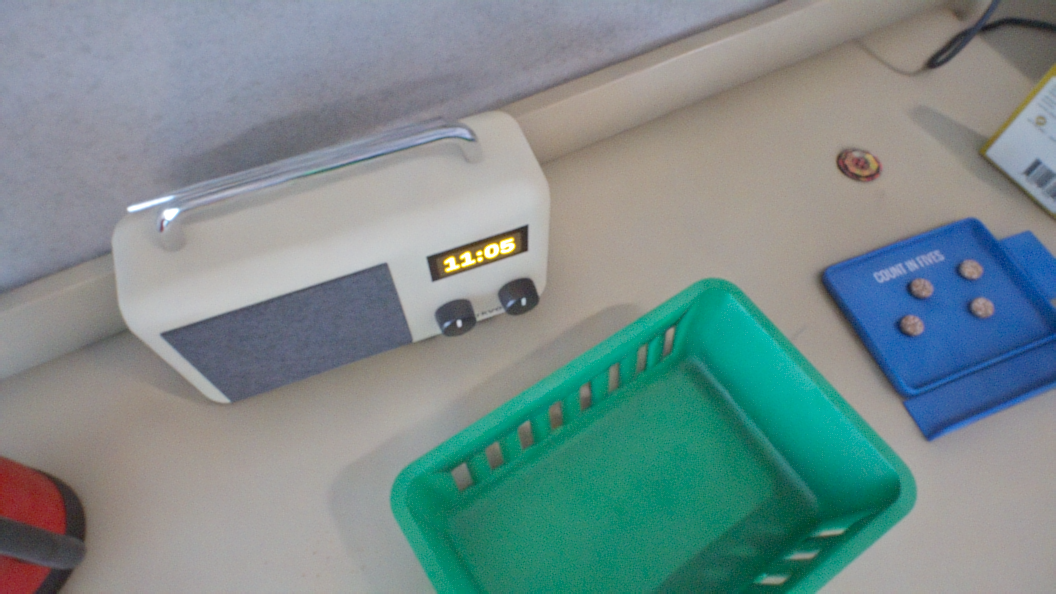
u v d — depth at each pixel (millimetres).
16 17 349
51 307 477
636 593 440
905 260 563
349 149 377
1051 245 575
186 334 387
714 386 508
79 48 376
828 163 617
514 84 559
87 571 448
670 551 453
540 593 440
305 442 491
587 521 462
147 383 512
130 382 512
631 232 580
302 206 401
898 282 553
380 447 489
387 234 396
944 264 562
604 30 558
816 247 573
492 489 469
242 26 410
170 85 419
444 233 405
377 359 522
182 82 421
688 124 639
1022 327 534
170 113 434
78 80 390
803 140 630
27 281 488
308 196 405
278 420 498
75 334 510
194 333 389
